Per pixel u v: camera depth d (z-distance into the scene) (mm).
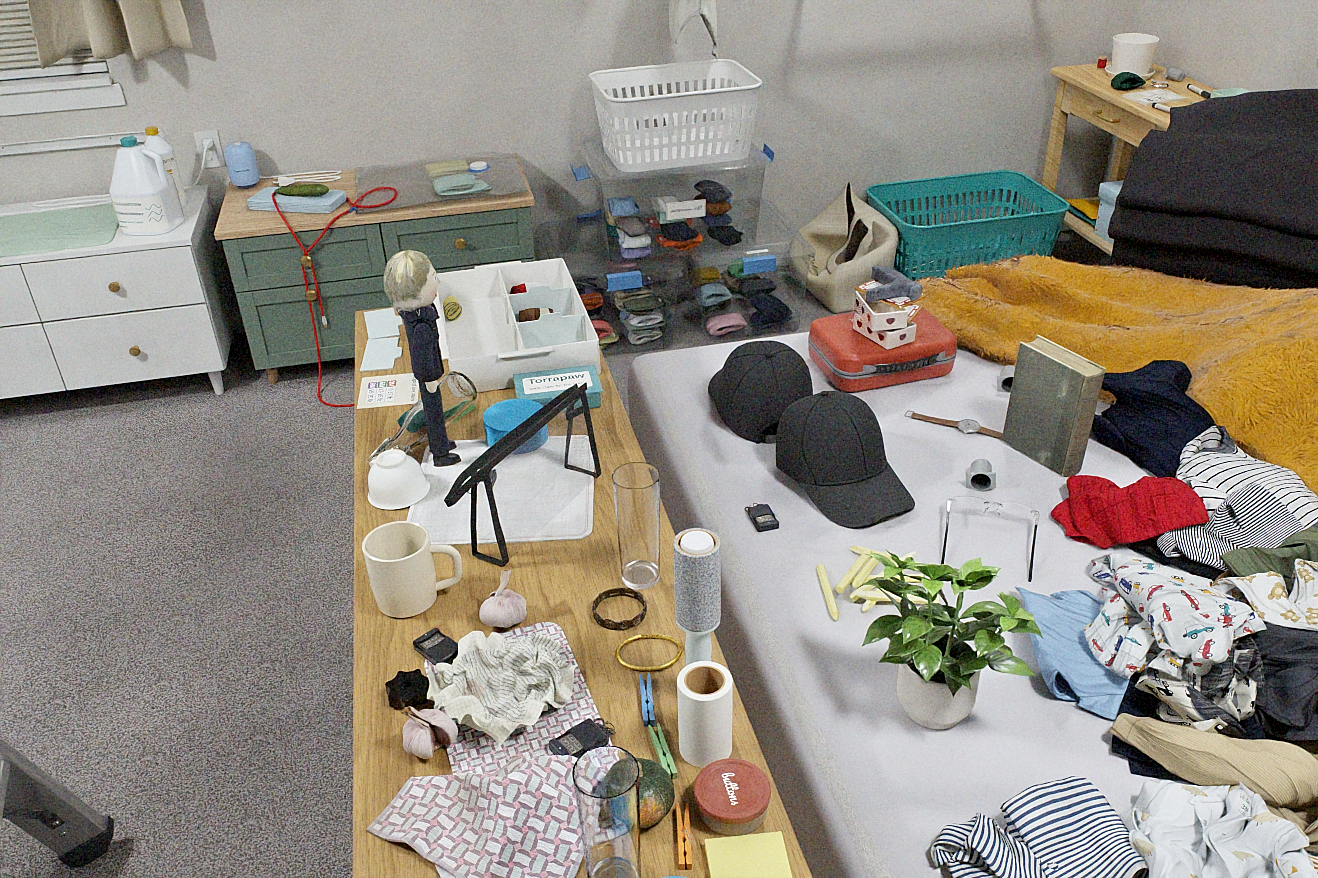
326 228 3136
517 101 3539
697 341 3576
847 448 1781
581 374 1823
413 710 1160
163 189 3058
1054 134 3835
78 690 2330
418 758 1190
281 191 3220
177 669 2374
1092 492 1753
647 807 1077
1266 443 1848
